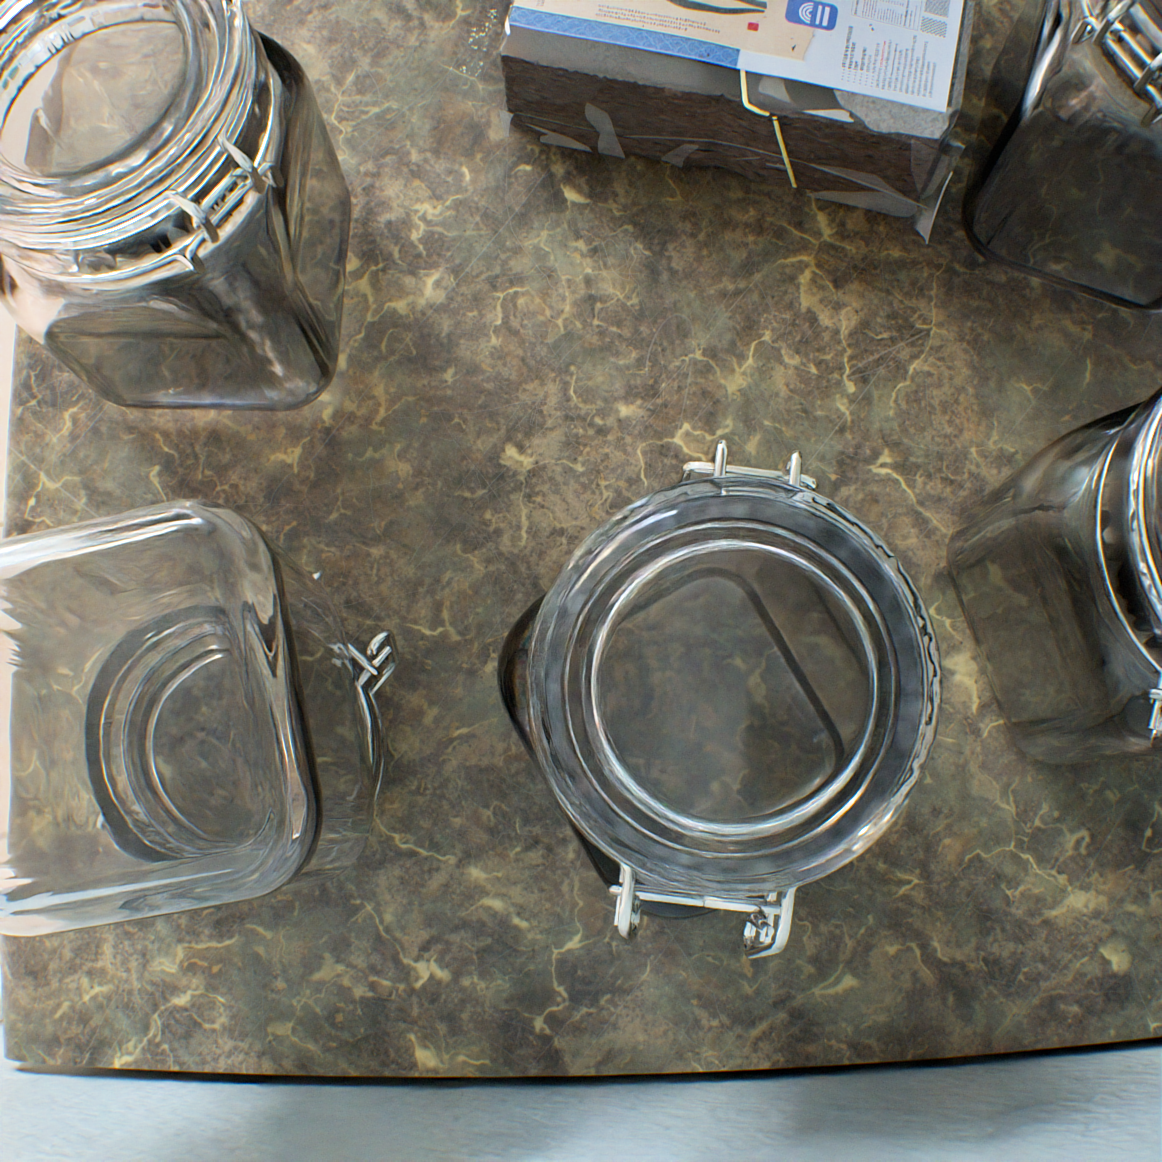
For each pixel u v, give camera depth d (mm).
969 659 561
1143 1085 472
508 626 563
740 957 544
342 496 570
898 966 543
